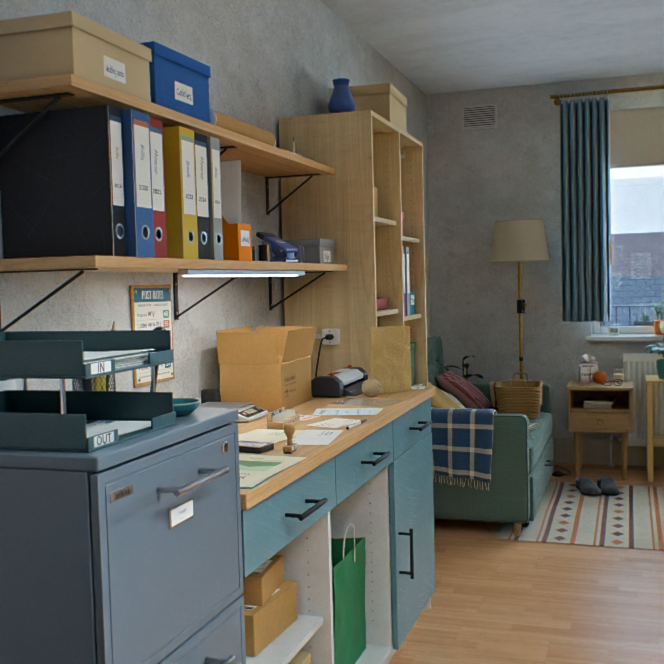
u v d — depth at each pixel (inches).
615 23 179.02
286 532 76.43
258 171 127.94
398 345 125.81
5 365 50.78
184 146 85.36
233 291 123.75
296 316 139.69
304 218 138.28
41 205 76.46
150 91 86.05
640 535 168.27
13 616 50.61
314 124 136.83
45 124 75.84
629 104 226.33
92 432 54.84
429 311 244.47
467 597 138.50
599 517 181.51
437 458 171.70
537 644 120.06
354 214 135.69
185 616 57.74
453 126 240.78
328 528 89.56
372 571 112.46
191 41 112.46
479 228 240.24
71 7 88.25
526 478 168.13
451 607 134.46
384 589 112.10
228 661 59.69
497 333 240.42
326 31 162.88
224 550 63.34
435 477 173.37
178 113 87.64
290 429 82.78
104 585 48.91
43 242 76.63
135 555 51.99
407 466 117.90
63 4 87.00
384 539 111.69
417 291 168.78
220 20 120.52
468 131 239.59
